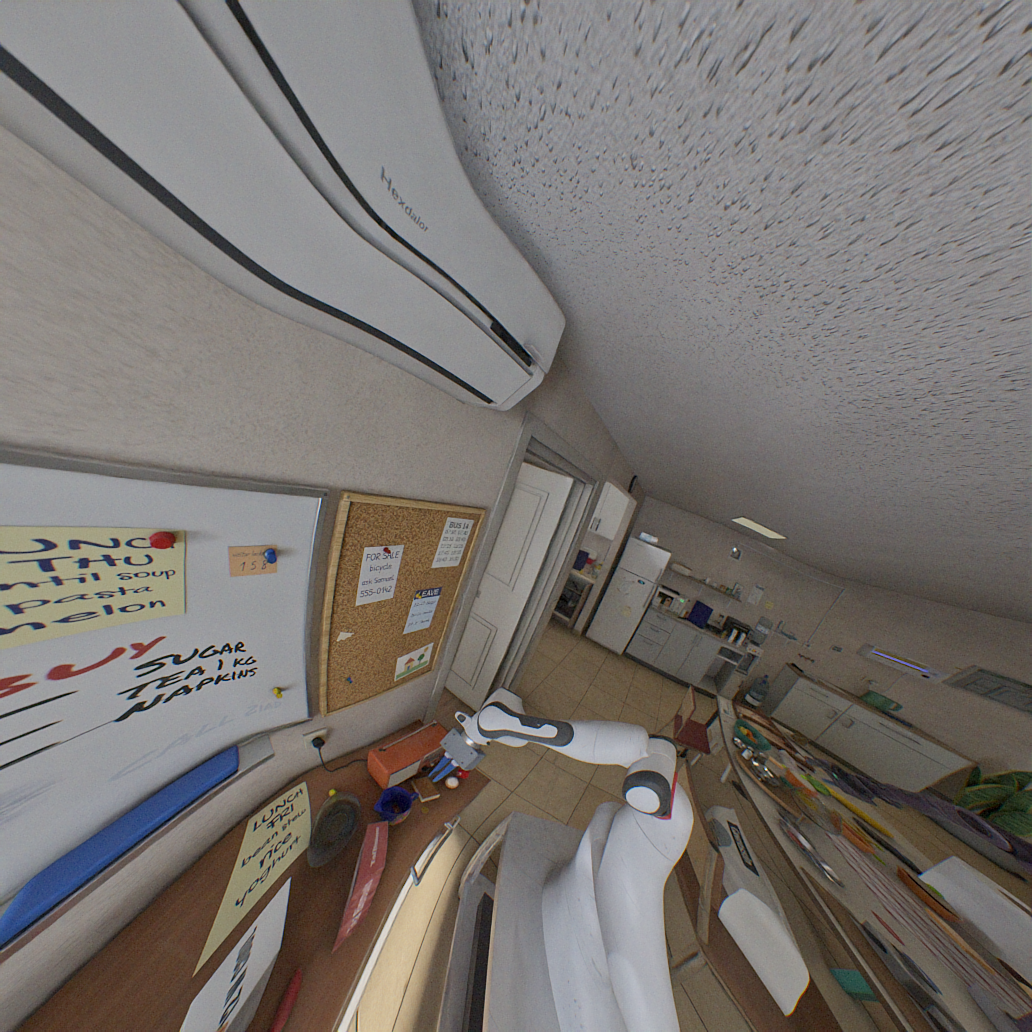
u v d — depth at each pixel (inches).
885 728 87.21
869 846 40.12
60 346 7.57
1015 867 82.95
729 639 118.81
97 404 8.06
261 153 5.77
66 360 7.65
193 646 12.04
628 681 126.14
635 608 144.60
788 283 10.90
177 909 16.49
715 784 64.06
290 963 15.79
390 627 27.92
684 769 40.09
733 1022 36.46
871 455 20.21
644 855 14.98
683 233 10.54
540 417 37.02
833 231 9.46
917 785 85.92
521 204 12.04
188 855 17.31
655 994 13.64
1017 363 12.92
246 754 15.73
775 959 29.40
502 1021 17.46
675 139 8.47
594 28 7.71
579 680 117.77
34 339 7.41
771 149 8.33
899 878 39.57
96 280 7.61
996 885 38.35
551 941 19.30
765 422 24.64
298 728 21.40
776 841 35.16
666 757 16.87
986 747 88.34
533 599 75.92
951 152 8.38
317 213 6.57
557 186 10.53
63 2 4.95
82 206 7.40
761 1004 29.02
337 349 14.87
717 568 143.05
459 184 8.73
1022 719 86.03
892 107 7.87
